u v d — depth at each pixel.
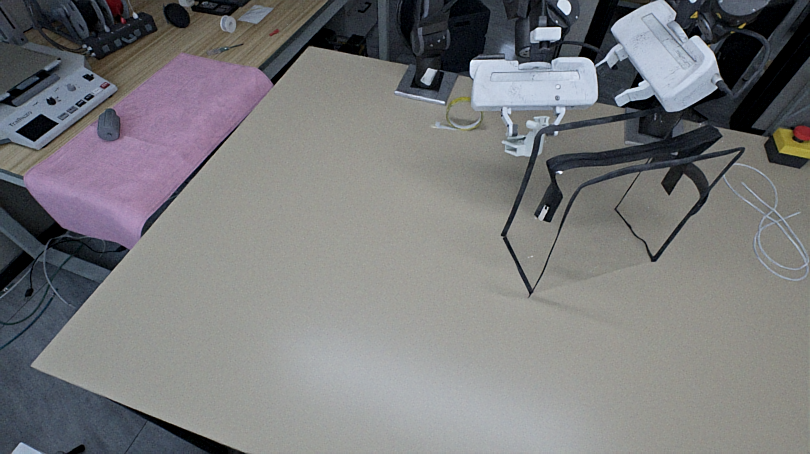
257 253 0.816
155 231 0.843
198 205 0.887
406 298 0.762
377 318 0.737
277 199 0.901
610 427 0.635
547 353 0.704
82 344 0.698
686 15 0.561
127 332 0.713
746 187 0.946
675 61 0.572
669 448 0.619
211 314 0.736
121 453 1.357
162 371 0.674
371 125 1.056
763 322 0.746
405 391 0.663
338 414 0.640
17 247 1.727
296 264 0.802
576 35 2.302
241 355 0.693
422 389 0.665
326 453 0.607
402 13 2.810
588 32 2.260
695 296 0.775
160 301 0.749
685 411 0.651
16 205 1.679
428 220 0.873
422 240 0.842
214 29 1.543
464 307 0.753
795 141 0.967
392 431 0.627
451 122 1.039
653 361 0.699
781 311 0.759
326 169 0.958
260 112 1.079
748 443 0.624
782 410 0.654
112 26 1.436
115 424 1.410
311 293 0.765
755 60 2.636
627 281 0.792
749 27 2.099
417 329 0.726
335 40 2.467
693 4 0.548
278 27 1.559
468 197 0.914
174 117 1.228
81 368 0.674
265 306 0.747
